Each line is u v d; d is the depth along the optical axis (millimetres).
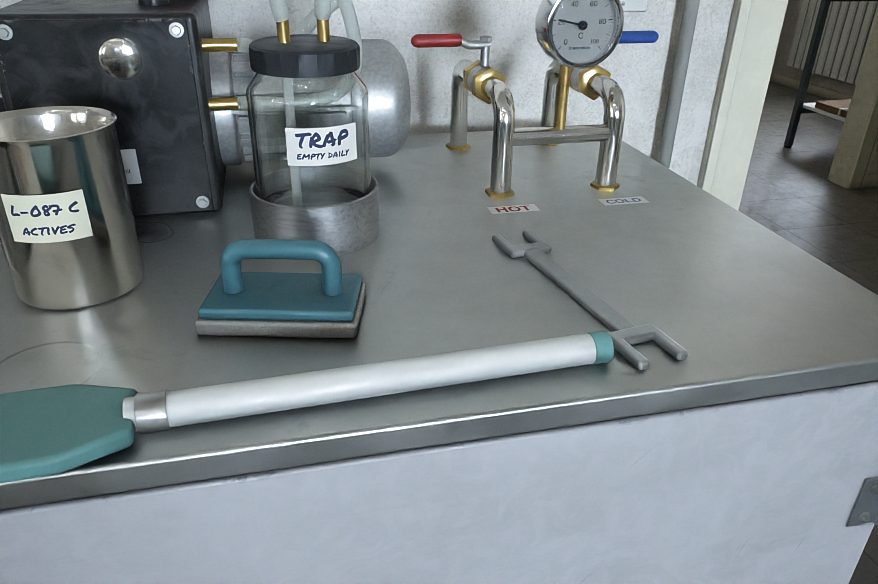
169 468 369
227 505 393
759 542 534
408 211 680
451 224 653
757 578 556
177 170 638
